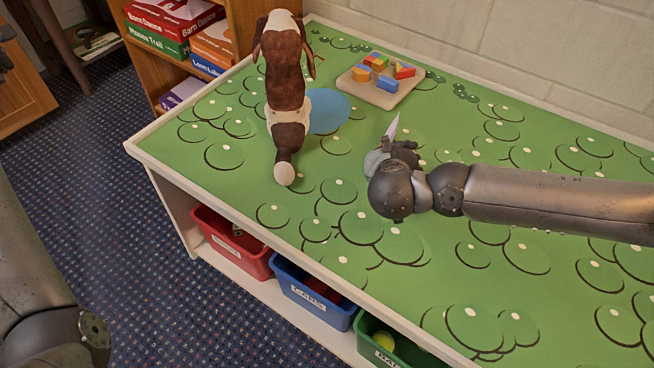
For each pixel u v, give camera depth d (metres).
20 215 0.448
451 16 1.041
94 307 1.243
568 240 0.788
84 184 1.541
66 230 1.413
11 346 0.389
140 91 1.889
